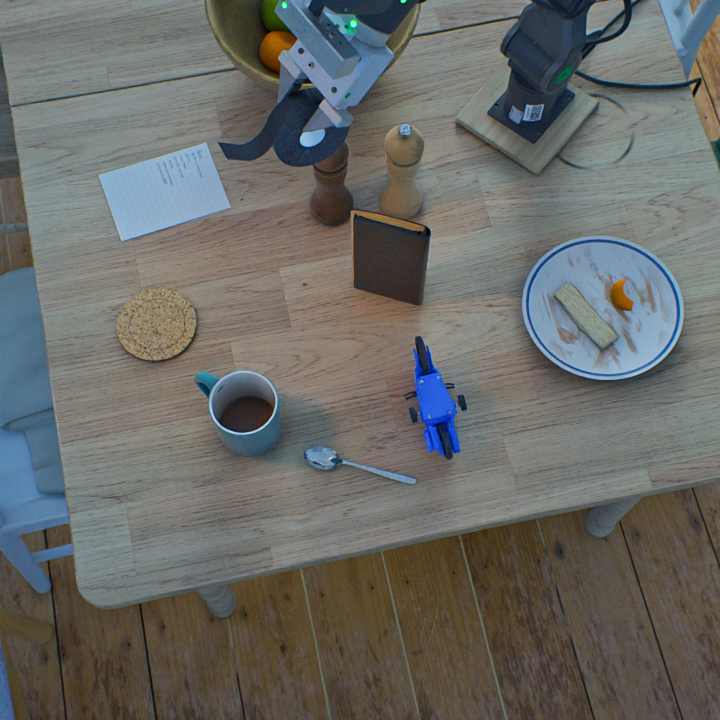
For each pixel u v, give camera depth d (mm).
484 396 1485
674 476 1449
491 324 1520
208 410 1478
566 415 1477
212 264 1550
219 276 1544
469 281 1542
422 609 2137
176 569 1408
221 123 1625
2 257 2384
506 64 1645
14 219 2414
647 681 2095
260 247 1559
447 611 2136
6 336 1778
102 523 1428
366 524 1427
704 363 1502
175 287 1538
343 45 1094
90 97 1639
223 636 2120
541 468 1452
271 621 2129
